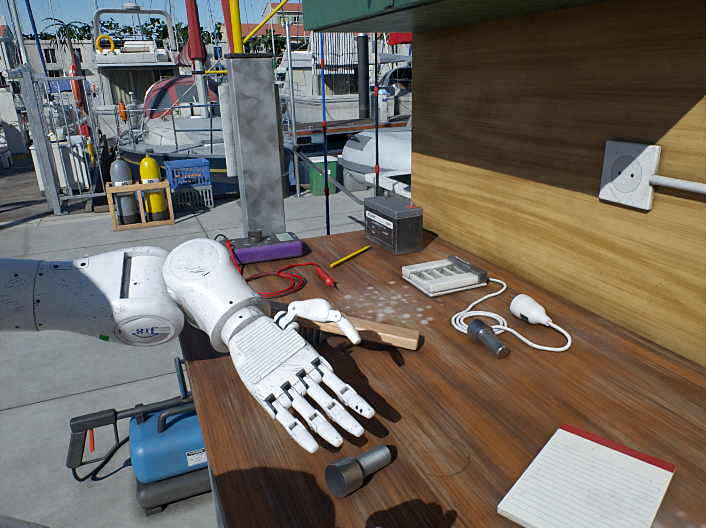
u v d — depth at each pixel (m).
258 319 0.591
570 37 0.792
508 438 0.555
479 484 0.495
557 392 0.631
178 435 1.620
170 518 1.632
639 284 0.749
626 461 0.504
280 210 1.379
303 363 0.558
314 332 0.753
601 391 0.630
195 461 1.640
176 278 0.588
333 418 0.519
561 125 0.836
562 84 0.821
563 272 0.883
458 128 1.095
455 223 1.162
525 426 0.573
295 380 0.549
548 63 0.840
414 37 1.197
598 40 0.748
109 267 0.600
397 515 0.463
